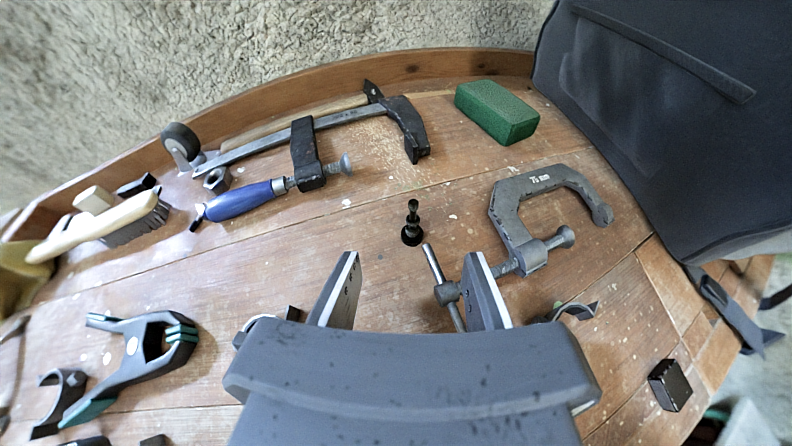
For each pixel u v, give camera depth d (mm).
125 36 163
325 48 336
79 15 117
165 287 145
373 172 212
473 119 246
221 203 168
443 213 188
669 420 81
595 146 237
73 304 121
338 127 249
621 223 180
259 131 319
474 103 230
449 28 364
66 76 148
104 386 78
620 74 156
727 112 82
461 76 439
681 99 108
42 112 154
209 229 181
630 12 121
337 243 175
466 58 402
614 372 109
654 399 92
